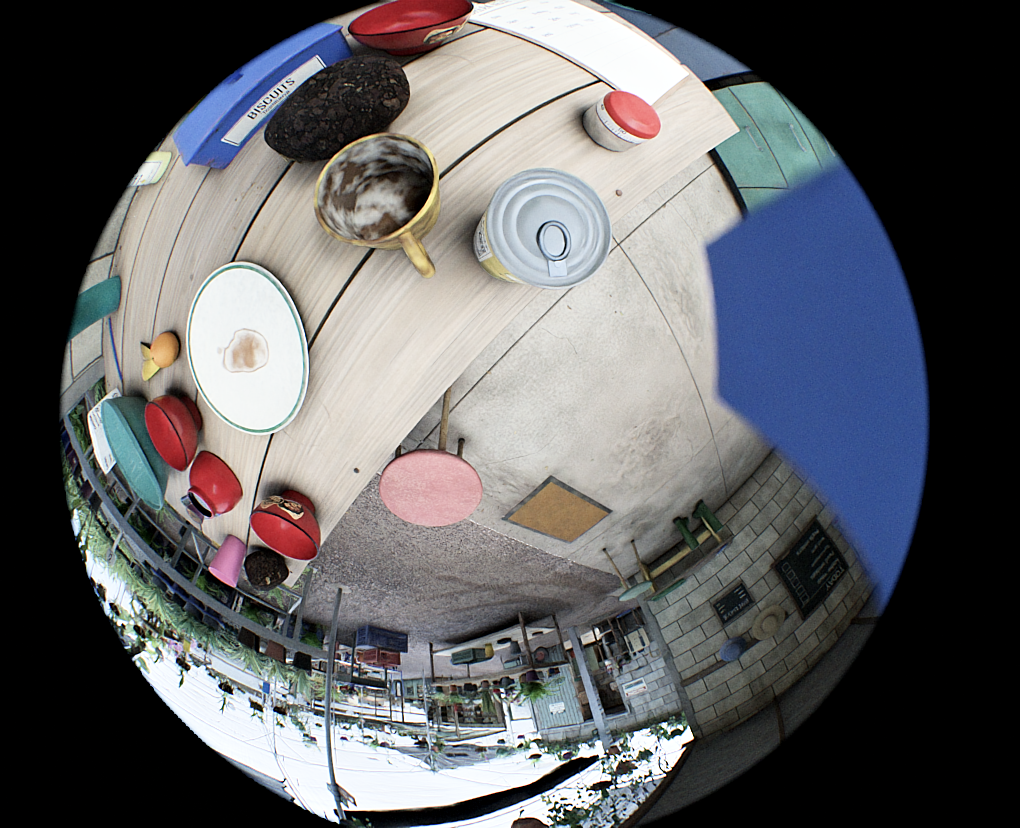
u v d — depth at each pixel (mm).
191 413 206
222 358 204
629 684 2710
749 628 1134
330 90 53
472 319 247
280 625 2803
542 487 1437
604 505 1647
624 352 1096
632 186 185
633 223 796
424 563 1721
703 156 564
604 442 1349
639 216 779
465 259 217
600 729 1763
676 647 1602
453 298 234
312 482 319
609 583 2548
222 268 146
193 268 137
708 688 989
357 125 95
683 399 1291
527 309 953
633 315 1009
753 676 705
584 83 107
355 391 265
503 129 154
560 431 1266
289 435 277
